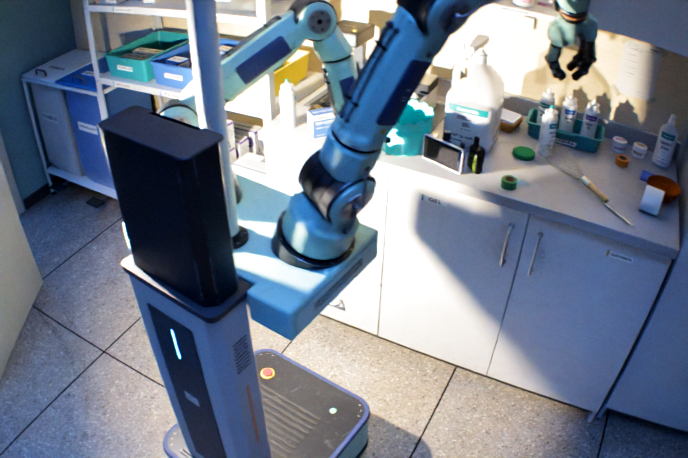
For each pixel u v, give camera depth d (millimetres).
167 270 1075
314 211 1077
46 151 3093
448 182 1675
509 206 1615
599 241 1550
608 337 1708
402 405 2084
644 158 1819
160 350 1278
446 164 1722
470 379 2177
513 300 1824
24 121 2936
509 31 1922
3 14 2524
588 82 1874
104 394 2090
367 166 993
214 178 930
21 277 2377
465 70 2081
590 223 1509
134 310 2478
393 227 1907
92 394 2085
